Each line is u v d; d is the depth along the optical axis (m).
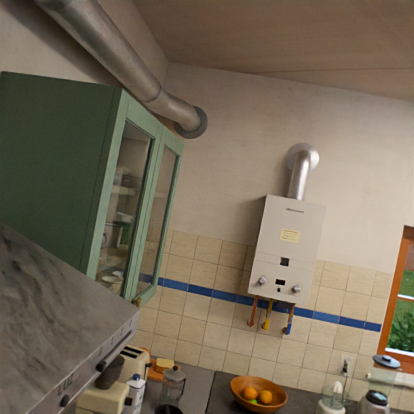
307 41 1.600
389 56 1.569
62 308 0.543
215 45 1.843
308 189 2.112
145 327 2.213
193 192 2.190
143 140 1.586
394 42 1.439
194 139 2.193
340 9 1.293
